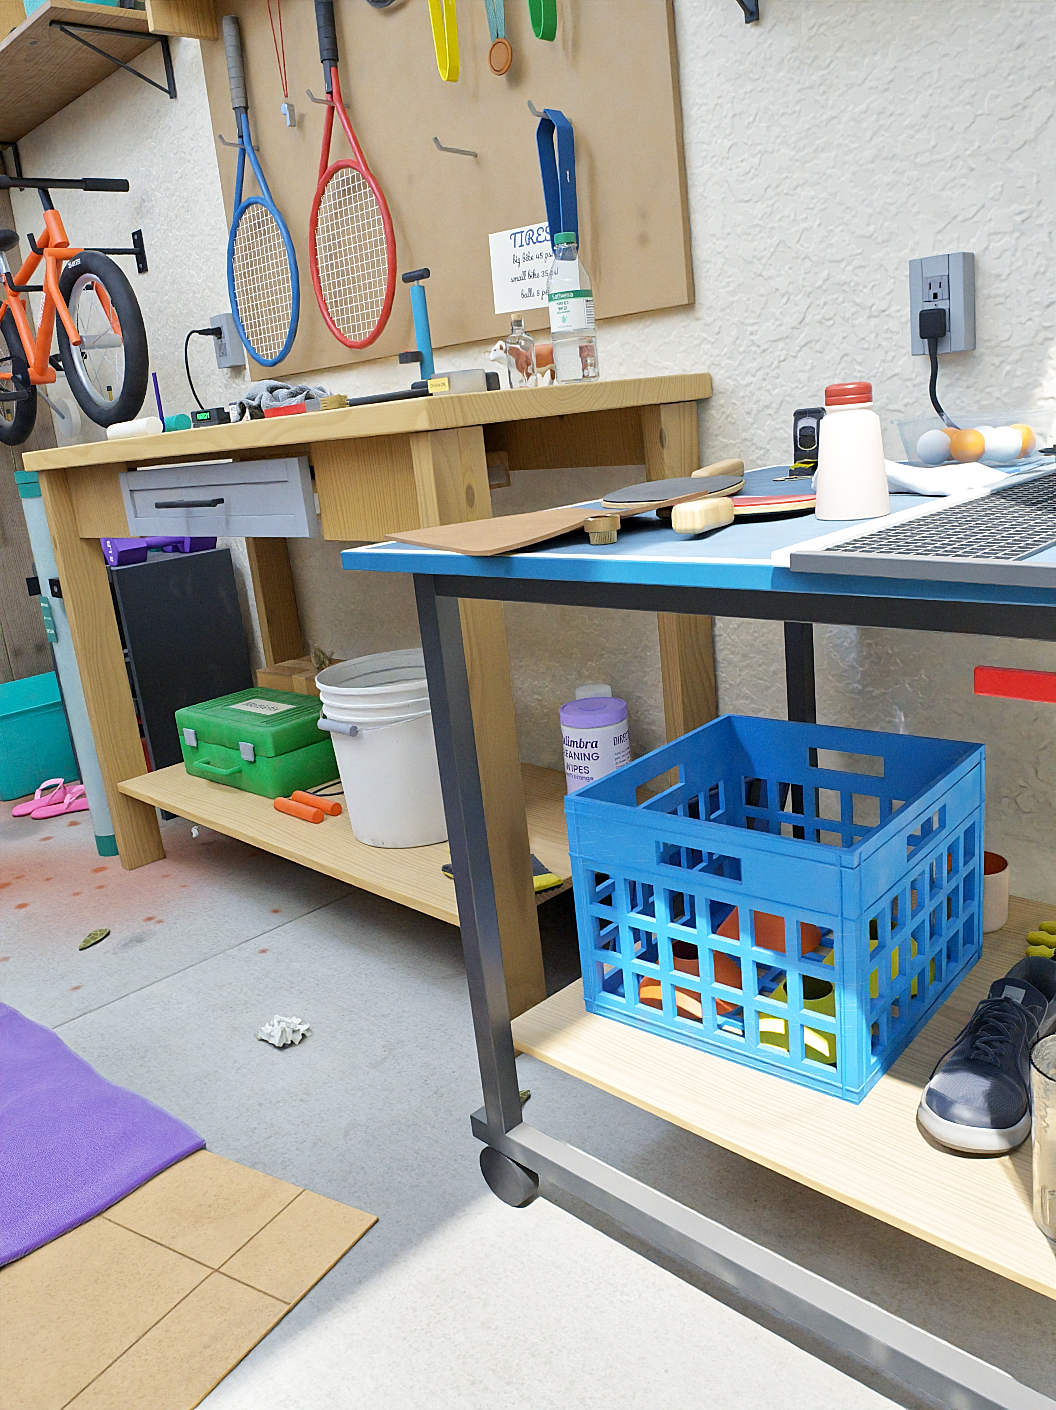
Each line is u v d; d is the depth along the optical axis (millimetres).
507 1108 1204
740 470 1324
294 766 2109
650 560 791
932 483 991
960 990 1193
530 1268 1147
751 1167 1263
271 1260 1187
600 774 1727
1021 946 1268
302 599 2591
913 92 1317
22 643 3356
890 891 1026
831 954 1254
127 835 2349
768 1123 1013
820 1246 1132
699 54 1505
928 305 1342
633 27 1542
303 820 1977
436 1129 1394
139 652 2556
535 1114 1404
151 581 2557
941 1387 852
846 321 1460
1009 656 1423
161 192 2575
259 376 2440
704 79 1510
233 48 2148
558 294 1503
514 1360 1033
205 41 2265
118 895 2238
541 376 1740
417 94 1875
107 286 2339
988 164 1279
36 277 3176
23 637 3356
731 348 1597
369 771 1762
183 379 2721
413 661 1956
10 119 2831
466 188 1852
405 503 1430
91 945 2021
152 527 1912
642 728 1923
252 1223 1247
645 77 1551
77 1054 1633
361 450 1467
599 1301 1093
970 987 1196
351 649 2500
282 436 1484
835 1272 1096
